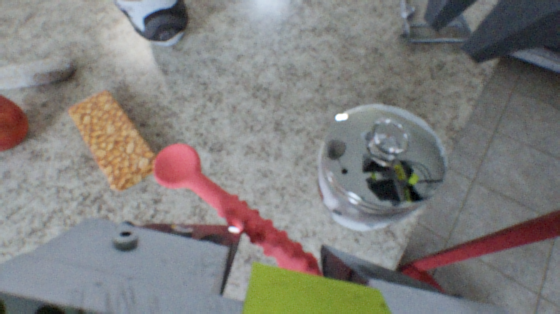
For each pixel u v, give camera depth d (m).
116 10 0.370
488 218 1.078
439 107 0.250
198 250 0.072
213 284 0.062
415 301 0.072
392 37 0.304
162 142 0.251
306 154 0.234
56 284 0.050
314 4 0.346
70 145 0.256
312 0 0.351
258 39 0.318
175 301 0.053
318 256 0.191
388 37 0.304
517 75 1.445
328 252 0.125
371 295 0.053
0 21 0.376
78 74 0.308
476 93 0.255
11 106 0.240
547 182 1.136
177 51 0.317
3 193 0.235
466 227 1.066
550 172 1.158
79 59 0.321
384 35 0.307
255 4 0.355
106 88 0.293
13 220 0.221
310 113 0.257
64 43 0.340
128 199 0.224
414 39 0.288
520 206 1.094
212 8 0.357
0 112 0.229
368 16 0.326
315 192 0.216
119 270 0.059
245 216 0.118
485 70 0.269
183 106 0.272
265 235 0.114
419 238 1.057
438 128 0.238
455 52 0.285
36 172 0.243
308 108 0.260
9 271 0.051
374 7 0.335
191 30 0.336
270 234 0.114
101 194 0.228
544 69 1.454
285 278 0.052
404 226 0.198
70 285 0.051
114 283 0.054
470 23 0.307
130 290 0.053
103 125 0.247
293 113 0.258
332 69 0.285
